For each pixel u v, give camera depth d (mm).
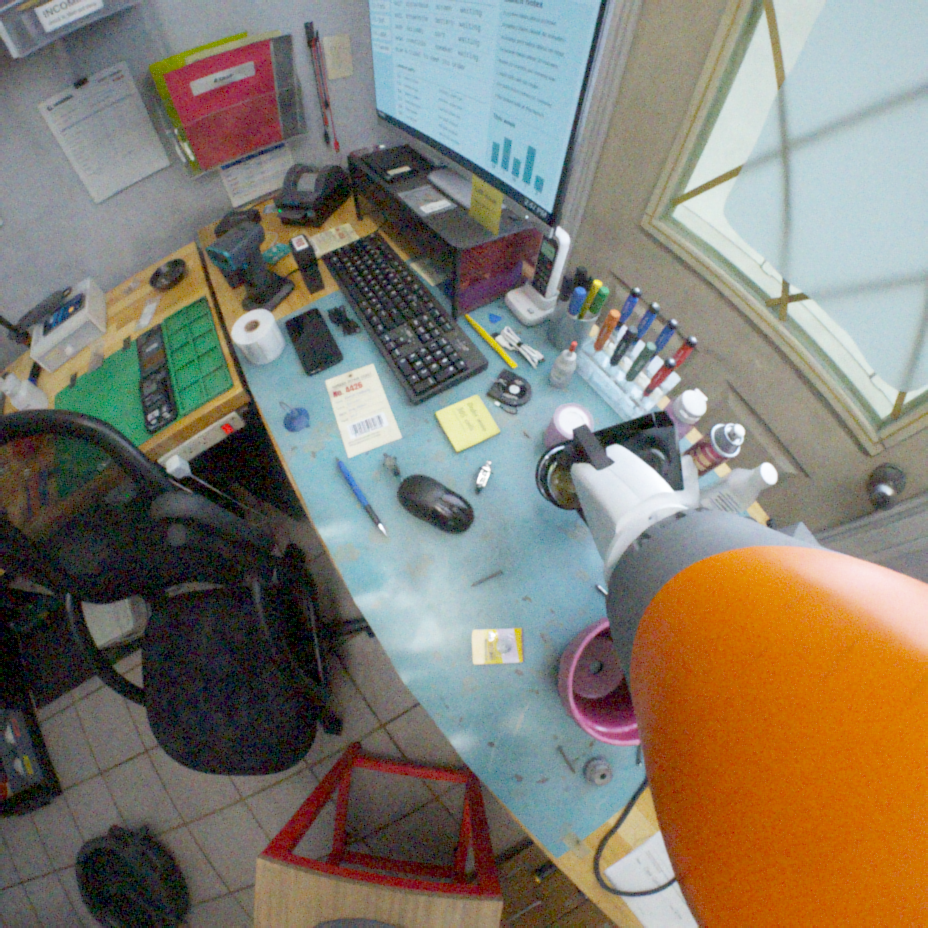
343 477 520
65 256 603
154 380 595
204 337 651
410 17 372
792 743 52
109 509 437
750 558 113
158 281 717
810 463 595
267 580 557
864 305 386
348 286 677
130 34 359
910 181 245
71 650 929
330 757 930
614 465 256
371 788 895
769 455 683
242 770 553
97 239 641
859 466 498
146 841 631
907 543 411
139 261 770
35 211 475
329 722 913
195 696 600
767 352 584
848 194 328
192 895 589
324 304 678
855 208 330
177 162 653
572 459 323
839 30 201
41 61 276
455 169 528
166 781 792
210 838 723
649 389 528
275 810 818
